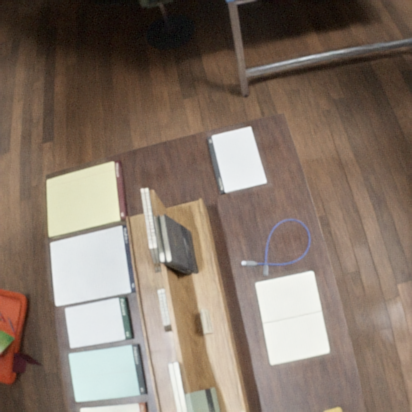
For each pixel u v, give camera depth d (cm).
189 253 113.9
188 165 140.1
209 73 251.3
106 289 127.3
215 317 111.8
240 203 132.9
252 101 239.8
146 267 119.4
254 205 132.0
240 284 124.1
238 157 137.3
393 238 200.8
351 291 195.2
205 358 108.3
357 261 199.8
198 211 123.1
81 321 124.2
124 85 257.6
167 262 102.2
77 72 268.6
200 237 120.3
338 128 226.3
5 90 275.2
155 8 280.3
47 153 248.2
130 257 129.9
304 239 126.0
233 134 140.5
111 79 261.2
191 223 122.1
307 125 229.5
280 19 260.4
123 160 144.4
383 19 250.9
